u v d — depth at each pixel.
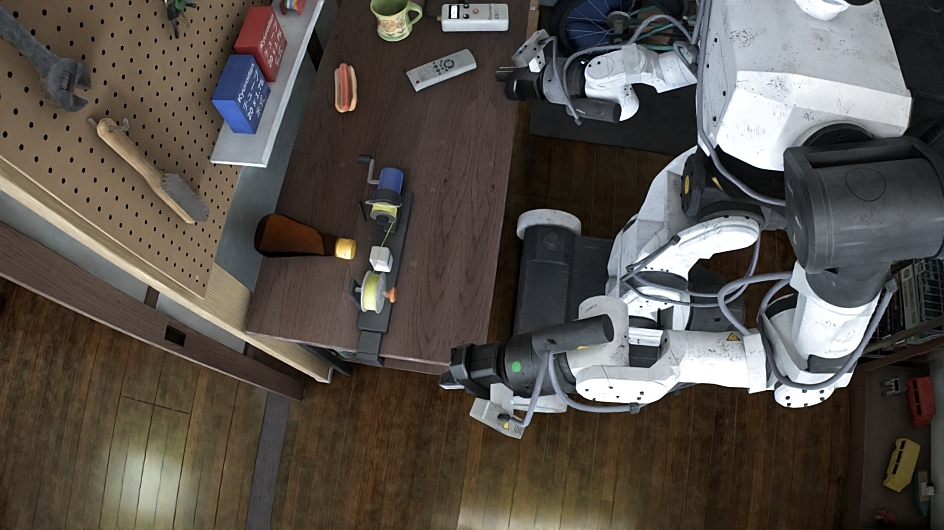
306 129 1.224
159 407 1.740
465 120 1.223
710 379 0.687
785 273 0.554
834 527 1.581
